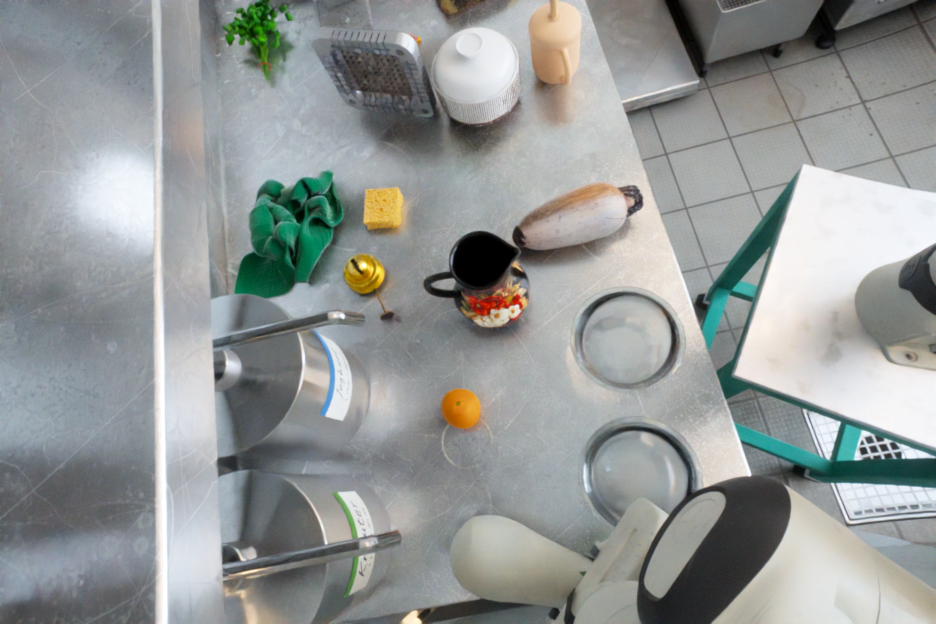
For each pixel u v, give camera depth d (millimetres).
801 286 845
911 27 1709
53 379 215
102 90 257
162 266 224
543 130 805
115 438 203
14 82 267
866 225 854
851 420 790
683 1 1729
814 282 844
